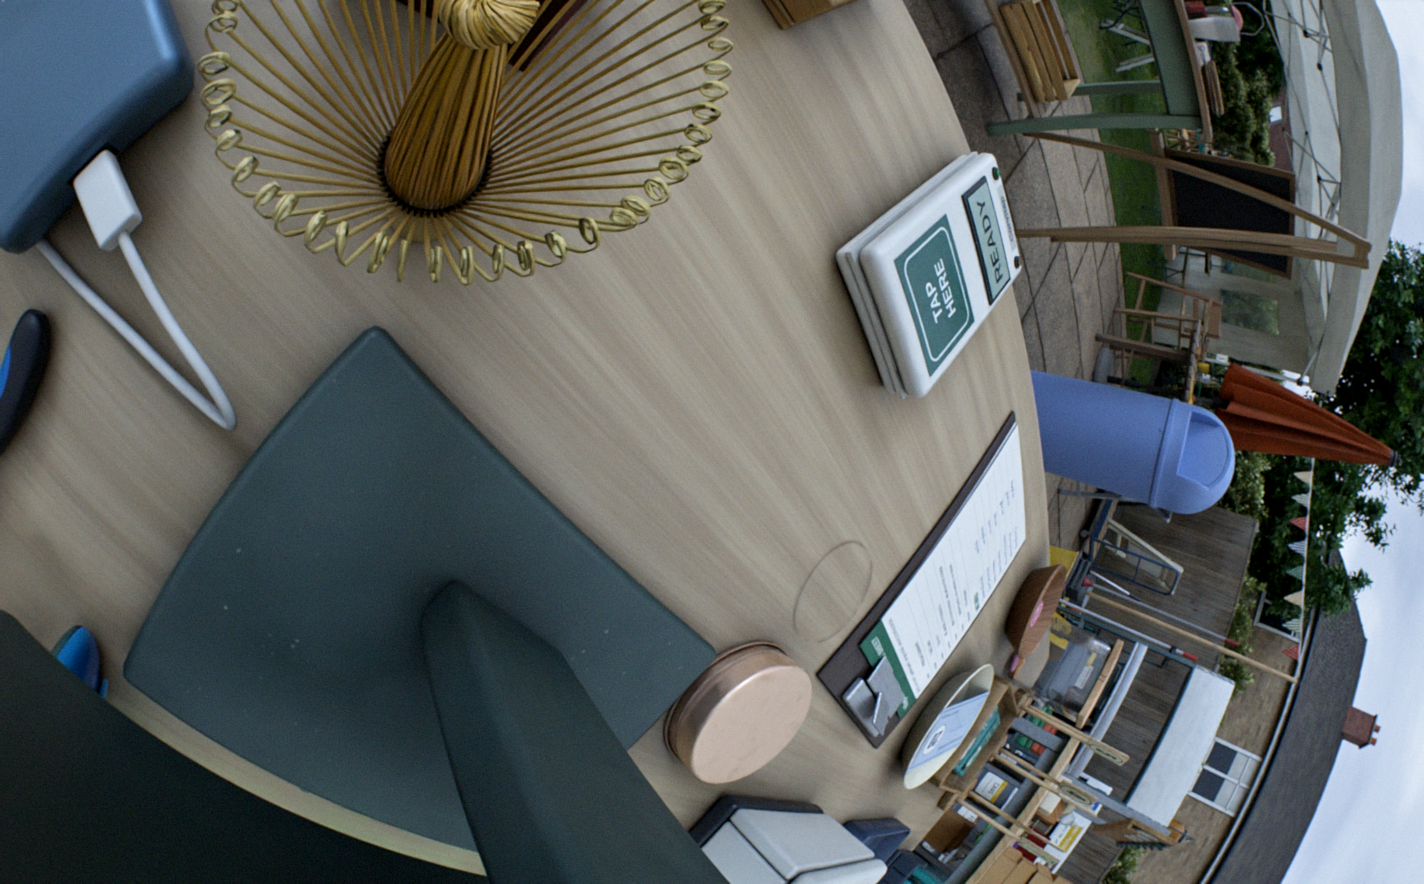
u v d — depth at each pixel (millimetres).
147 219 66
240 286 89
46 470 57
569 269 142
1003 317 301
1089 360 2724
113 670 75
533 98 119
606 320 153
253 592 98
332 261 103
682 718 207
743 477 202
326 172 94
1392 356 3022
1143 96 3335
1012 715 596
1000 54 1467
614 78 129
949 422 285
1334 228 639
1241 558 3177
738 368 186
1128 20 3006
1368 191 964
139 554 82
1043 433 1858
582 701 127
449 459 125
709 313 173
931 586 319
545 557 149
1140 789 1514
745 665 214
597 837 66
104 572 74
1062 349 2334
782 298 190
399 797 135
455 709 90
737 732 212
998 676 498
